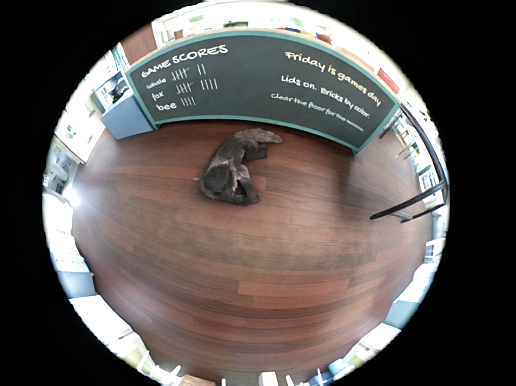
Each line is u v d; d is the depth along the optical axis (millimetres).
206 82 502
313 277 585
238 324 501
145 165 792
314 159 798
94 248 556
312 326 465
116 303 411
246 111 718
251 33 172
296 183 744
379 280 501
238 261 622
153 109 655
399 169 862
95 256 531
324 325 453
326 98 468
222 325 495
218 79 486
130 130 844
